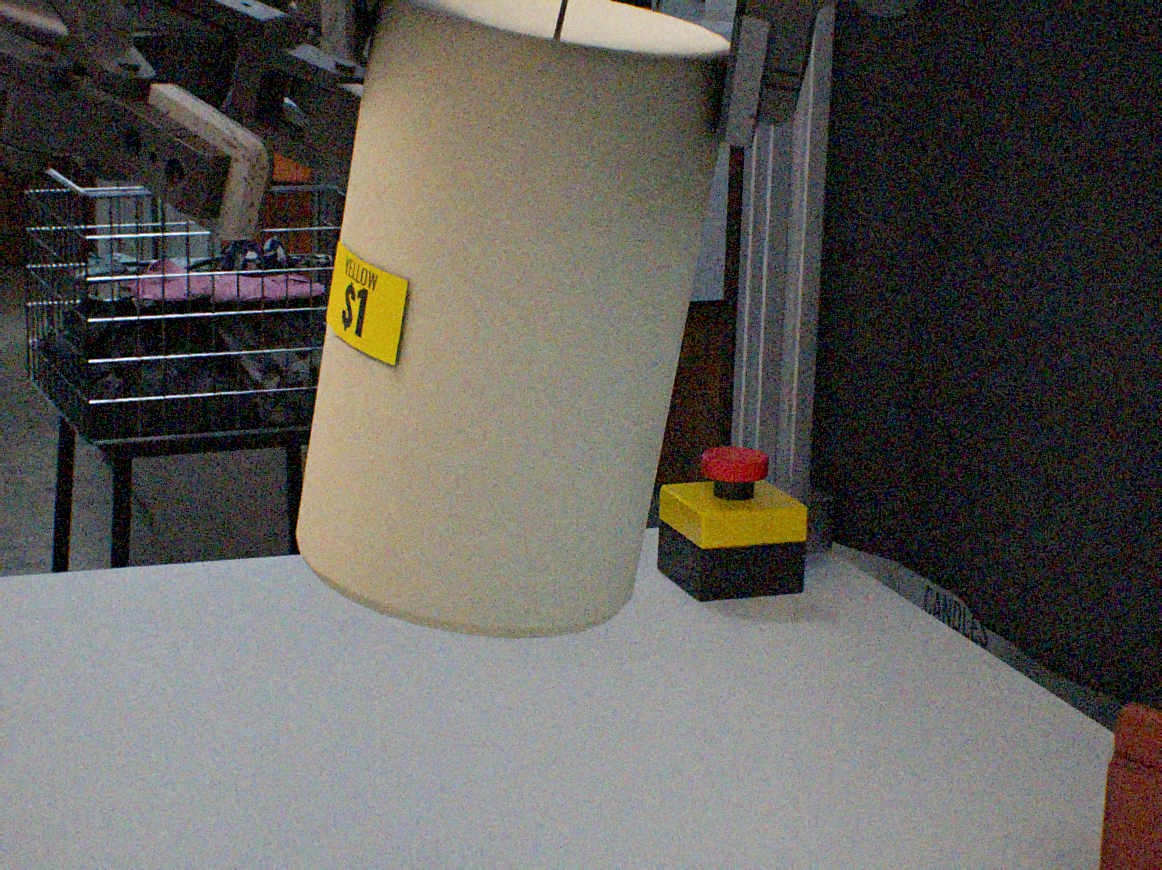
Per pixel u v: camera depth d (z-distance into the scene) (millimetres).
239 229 533
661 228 490
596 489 503
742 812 1191
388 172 489
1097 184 1329
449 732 1281
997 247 1434
